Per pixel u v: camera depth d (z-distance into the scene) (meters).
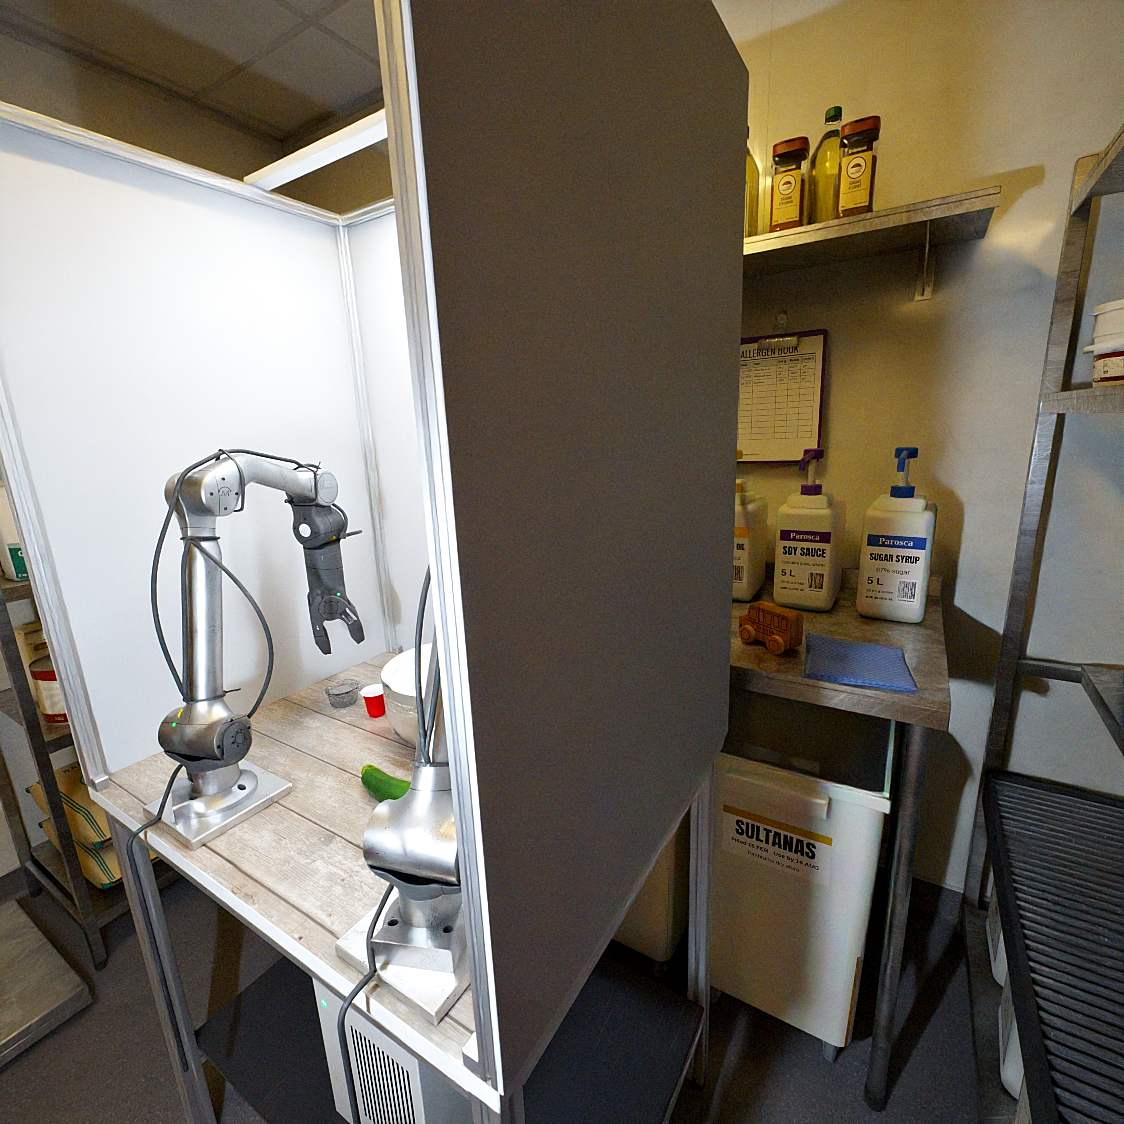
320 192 2.160
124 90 1.777
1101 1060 0.748
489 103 0.343
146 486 0.947
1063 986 0.833
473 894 0.431
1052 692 1.298
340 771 0.922
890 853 1.484
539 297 0.404
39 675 1.384
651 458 0.598
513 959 0.456
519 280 0.383
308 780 0.901
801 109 1.305
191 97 1.902
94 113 1.720
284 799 0.856
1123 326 0.909
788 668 1.006
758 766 1.068
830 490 1.450
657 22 0.518
